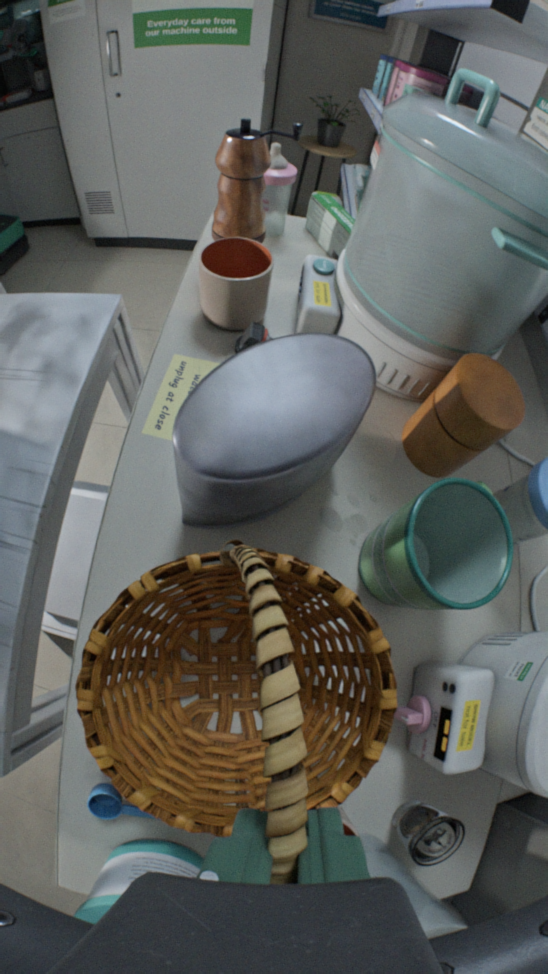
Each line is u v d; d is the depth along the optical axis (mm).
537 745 129
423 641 274
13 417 298
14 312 354
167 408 351
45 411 303
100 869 153
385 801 206
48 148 1347
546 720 136
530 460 357
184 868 147
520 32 164
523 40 191
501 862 137
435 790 208
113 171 1326
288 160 1735
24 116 1138
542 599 292
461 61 508
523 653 192
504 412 247
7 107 1061
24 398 307
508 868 124
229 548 300
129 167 1310
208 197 1457
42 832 635
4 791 686
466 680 193
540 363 415
